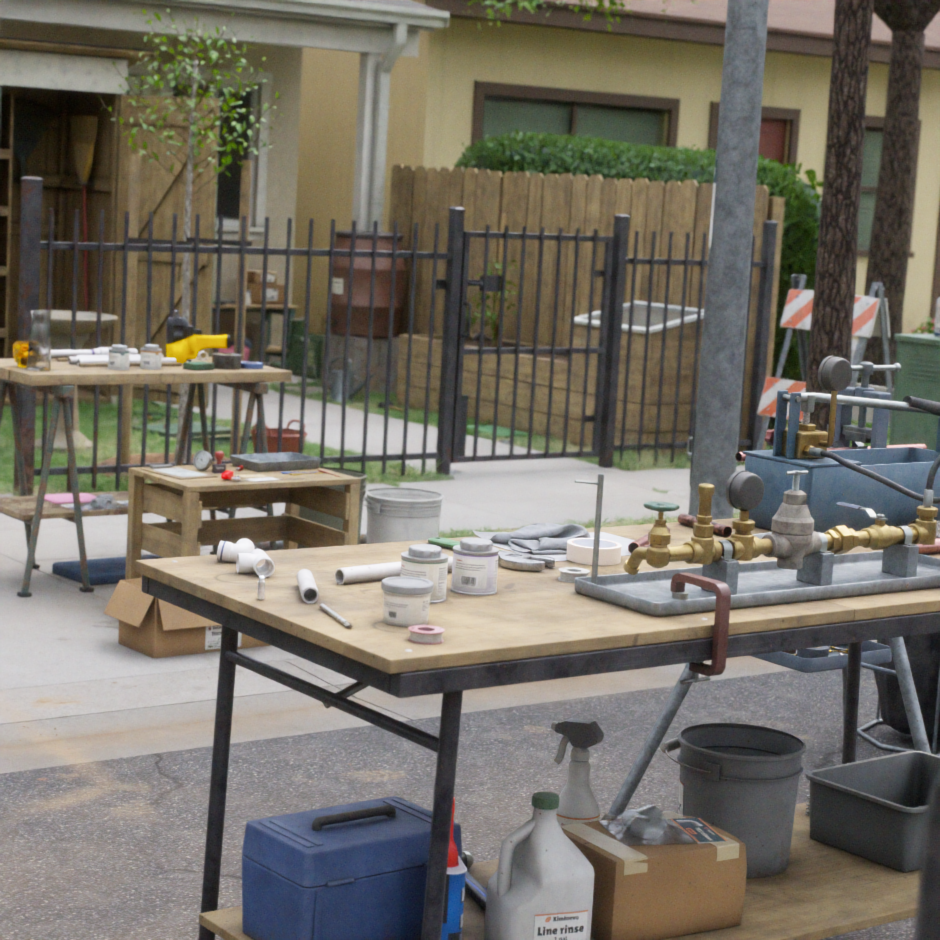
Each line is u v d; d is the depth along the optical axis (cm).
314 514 777.4
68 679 609.2
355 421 1254.4
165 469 709.3
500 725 591.6
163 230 1229.6
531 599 337.9
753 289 1177.1
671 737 589.2
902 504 425.7
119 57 1235.6
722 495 784.8
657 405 1132.1
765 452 423.1
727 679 662.0
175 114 1214.9
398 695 292.7
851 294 878.3
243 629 326.6
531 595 341.1
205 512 906.2
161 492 702.1
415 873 345.0
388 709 602.8
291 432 1079.0
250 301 1533.6
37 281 909.9
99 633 669.2
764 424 1111.4
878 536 369.4
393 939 344.7
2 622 676.8
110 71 1234.5
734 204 769.9
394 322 1414.4
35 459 1023.7
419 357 1330.9
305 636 309.1
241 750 552.0
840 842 409.7
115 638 663.6
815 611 341.2
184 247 951.3
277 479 704.0
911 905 380.4
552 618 324.4
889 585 359.8
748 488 349.5
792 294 1114.4
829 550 364.2
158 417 1213.0
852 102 864.5
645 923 353.6
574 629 317.4
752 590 353.8
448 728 305.4
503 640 307.2
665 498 1020.8
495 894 345.6
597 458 1135.9
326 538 726.7
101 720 573.6
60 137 1303.3
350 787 524.9
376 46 1451.0
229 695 357.8
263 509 772.5
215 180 1206.1
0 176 1241.1
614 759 563.7
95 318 1089.0
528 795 526.7
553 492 1019.5
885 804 398.5
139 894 440.9
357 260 1397.5
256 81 1552.7
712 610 336.2
